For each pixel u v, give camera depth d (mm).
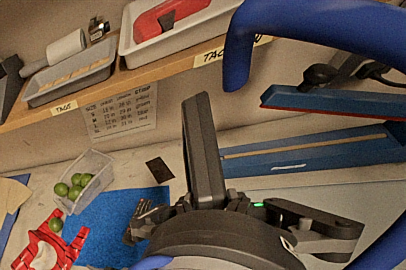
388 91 445
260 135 546
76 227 674
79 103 356
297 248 98
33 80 425
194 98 205
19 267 704
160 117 609
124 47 291
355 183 396
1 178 1058
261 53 423
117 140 730
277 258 62
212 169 178
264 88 484
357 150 385
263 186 480
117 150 779
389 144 368
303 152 426
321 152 411
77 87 349
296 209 113
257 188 484
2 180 1042
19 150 894
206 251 71
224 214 89
